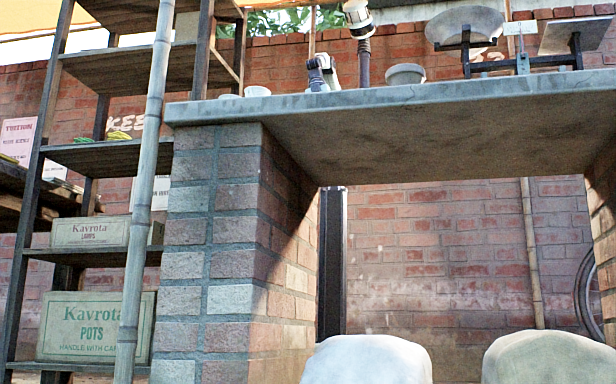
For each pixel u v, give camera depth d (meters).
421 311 2.875
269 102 1.380
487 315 2.813
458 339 2.803
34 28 3.775
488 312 2.820
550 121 1.423
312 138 1.530
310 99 1.363
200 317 1.275
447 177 1.912
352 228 3.070
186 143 1.420
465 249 2.932
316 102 1.358
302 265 1.727
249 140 1.391
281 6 3.461
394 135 1.511
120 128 3.523
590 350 1.227
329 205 2.298
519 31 1.478
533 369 1.193
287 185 1.604
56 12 3.578
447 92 1.308
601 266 1.709
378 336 1.393
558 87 1.265
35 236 3.395
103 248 1.645
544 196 2.950
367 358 1.302
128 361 1.242
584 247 2.837
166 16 1.508
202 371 1.234
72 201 2.075
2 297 3.305
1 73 3.853
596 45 1.529
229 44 3.581
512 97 1.282
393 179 1.933
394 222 3.041
